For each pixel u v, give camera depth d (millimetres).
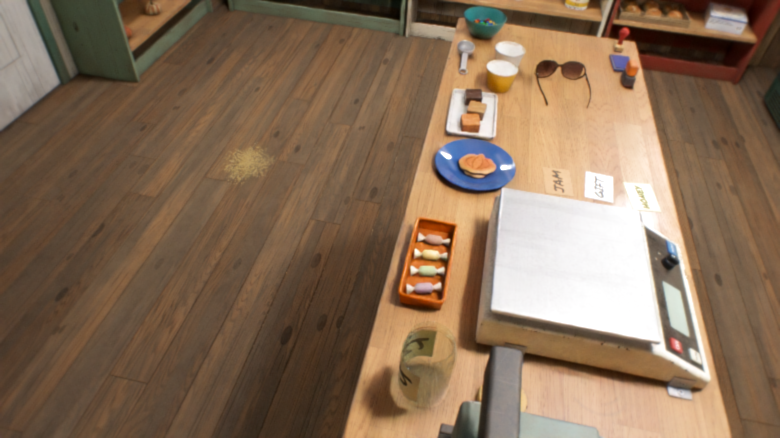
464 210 1130
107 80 3040
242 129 2785
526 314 829
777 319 2105
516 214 985
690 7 3407
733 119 3105
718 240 2397
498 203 1038
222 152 2649
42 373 1783
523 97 1455
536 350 874
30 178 2440
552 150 1294
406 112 2975
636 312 843
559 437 600
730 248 2366
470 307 954
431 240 1043
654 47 3629
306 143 2731
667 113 3112
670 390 856
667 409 837
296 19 3700
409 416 807
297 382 1809
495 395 511
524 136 1328
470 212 1126
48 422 1670
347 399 1776
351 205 2429
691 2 3386
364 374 851
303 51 3393
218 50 3344
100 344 1870
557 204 1011
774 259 2333
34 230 2222
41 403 1711
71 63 3012
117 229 2250
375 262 2199
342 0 3824
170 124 2782
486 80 1507
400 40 3566
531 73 1549
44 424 1665
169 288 2053
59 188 2404
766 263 2314
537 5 3358
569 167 1251
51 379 1770
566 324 822
